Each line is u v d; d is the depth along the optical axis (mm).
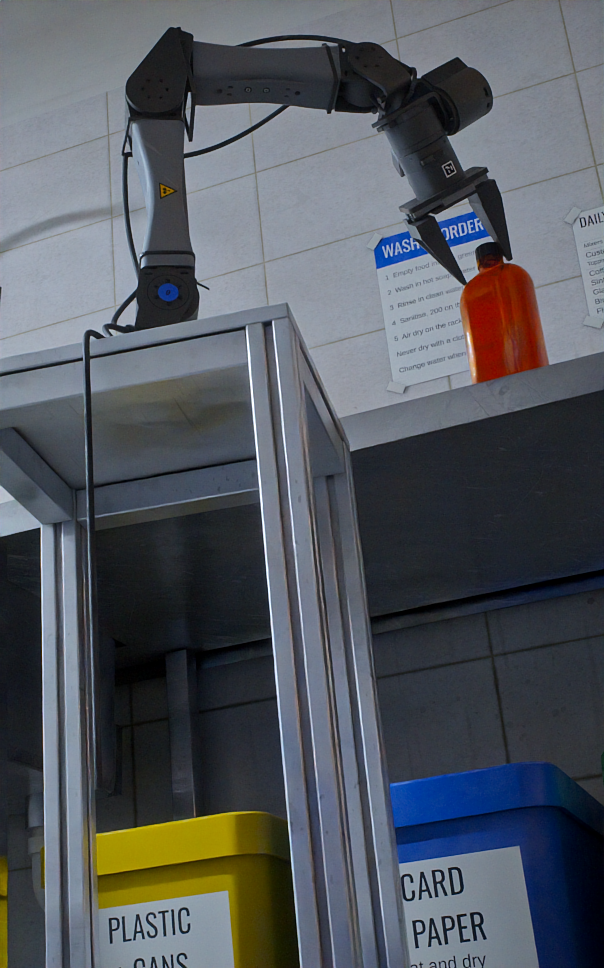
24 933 2123
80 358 1224
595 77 2323
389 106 1555
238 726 2121
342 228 2397
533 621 2013
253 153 2532
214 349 1196
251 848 1435
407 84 1546
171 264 1397
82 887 1299
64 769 1357
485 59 2420
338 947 974
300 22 2609
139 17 2771
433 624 2067
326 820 1011
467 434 1516
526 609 2023
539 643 1998
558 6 2405
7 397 1224
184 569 1816
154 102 1476
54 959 1278
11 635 1777
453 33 2467
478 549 1847
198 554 1771
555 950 1291
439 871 1348
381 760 1286
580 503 1730
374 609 2037
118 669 2216
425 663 2049
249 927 1412
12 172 2739
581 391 1407
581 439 1555
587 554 1903
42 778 1834
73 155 2696
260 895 1430
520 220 2272
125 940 1446
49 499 1404
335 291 2354
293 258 2411
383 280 2325
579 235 2220
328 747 1032
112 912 1461
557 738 1938
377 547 1806
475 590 2000
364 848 1256
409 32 2504
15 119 2792
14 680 1763
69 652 1398
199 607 1959
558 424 1514
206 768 2115
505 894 1318
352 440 1483
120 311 1425
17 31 2887
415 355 2248
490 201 1554
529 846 1326
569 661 1972
